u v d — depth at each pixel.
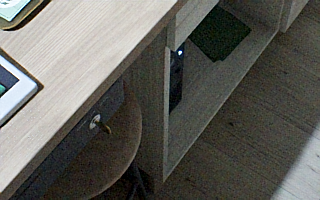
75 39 0.906
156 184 1.691
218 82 1.813
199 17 1.180
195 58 1.856
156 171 1.598
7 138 0.803
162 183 1.743
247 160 1.816
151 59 1.216
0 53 0.879
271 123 1.897
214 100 1.776
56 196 1.087
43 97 0.844
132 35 0.920
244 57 1.875
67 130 0.844
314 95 1.972
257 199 1.747
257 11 1.935
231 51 1.877
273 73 2.006
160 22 0.950
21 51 0.885
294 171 1.809
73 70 0.875
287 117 1.915
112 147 1.152
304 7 2.184
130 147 1.158
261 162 1.816
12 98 0.820
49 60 0.881
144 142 1.513
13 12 0.918
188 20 1.134
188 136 1.701
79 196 1.093
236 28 1.929
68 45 0.899
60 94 0.850
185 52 1.865
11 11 0.919
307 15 2.164
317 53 2.071
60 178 1.106
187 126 1.718
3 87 0.817
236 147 1.837
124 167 1.136
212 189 1.752
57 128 0.819
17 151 0.794
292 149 1.851
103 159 1.136
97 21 0.929
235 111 1.910
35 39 0.899
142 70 1.267
